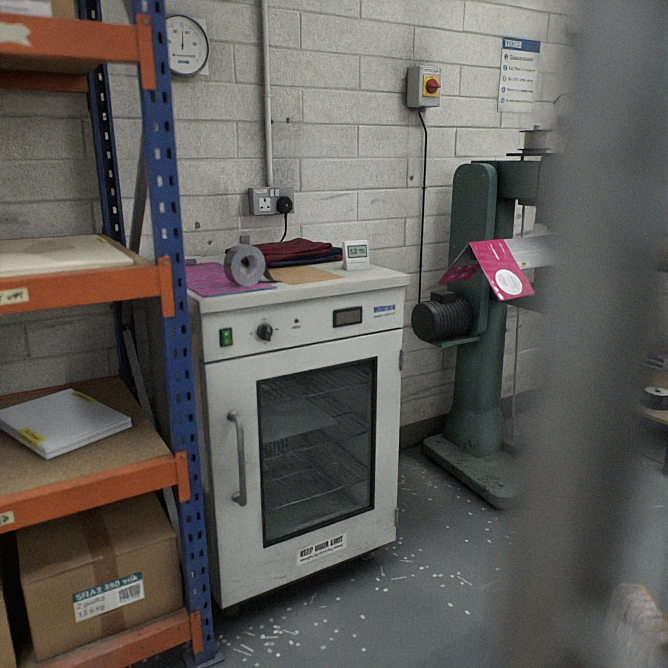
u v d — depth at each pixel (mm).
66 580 1266
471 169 2103
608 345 128
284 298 1355
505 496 2064
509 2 2210
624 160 115
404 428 2492
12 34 939
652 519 2028
